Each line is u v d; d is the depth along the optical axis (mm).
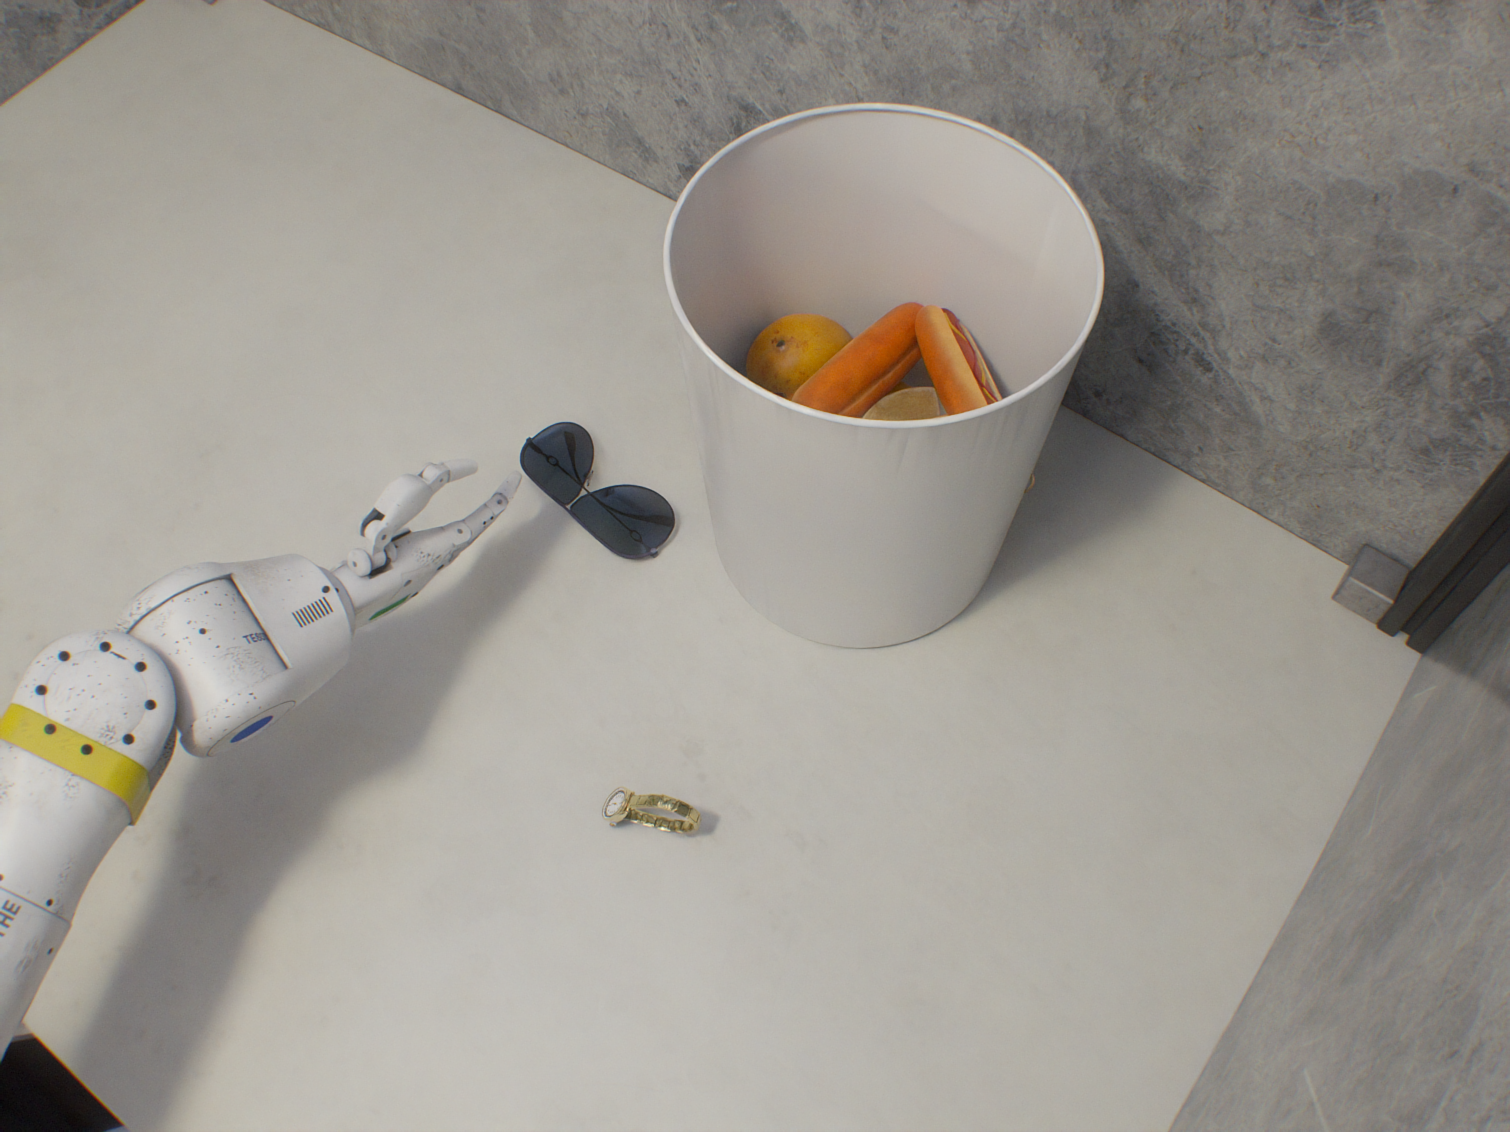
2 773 649
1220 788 893
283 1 1310
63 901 659
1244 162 766
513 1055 816
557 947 850
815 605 891
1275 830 878
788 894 865
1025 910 856
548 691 938
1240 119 745
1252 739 910
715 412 751
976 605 966
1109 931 848
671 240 742
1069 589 971
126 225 1174
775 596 910
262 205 1180
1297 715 918
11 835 642
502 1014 829
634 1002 832
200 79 1272
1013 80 830
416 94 1248
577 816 893
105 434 1057
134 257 1153
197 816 895
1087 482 1016
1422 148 682
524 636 959
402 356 1087
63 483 1034
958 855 875
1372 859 714
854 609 884
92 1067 811
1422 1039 463
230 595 743
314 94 1253
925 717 924
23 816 646
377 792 903
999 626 957
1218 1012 820
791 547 828
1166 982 830
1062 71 800
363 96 1249
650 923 857
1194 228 830
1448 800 631
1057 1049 812
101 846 678
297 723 928
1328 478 923
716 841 883
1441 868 573
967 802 893
